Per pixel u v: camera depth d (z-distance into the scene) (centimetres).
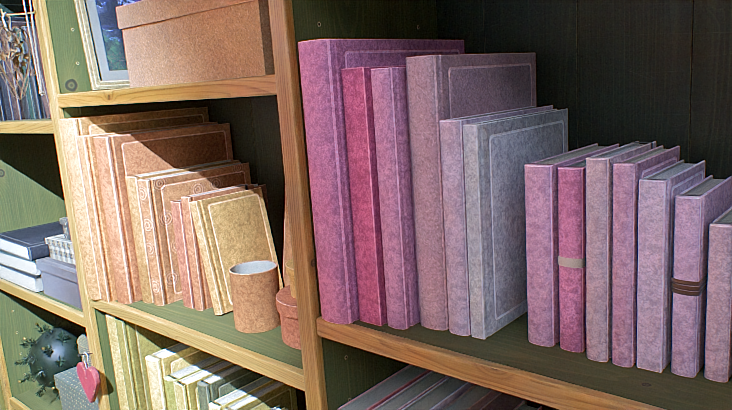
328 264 78.2
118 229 117.9
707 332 58.6
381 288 77.4
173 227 118.6
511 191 73.7
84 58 124.0
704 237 58.5
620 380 60.2
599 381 60.3
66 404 153.8
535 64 86.9
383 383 92.7
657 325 60.4
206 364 127.5
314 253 81.0
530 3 86.8
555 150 81.8
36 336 181.9
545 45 86.5
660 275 59.3
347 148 75.6
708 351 58.8
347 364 87.4
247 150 134.5
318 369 83.1
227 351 97.3
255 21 80.8
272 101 126.2
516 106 83.7
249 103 131.1
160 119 131.4
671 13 75.4
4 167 172.2
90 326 129.2
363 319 79.4
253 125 131.5
